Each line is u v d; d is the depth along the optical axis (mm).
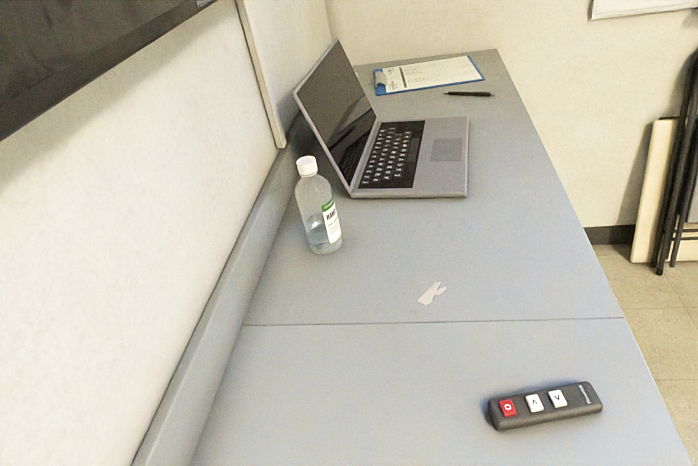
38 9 276
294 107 1077
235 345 649
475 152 970
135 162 483
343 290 703
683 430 1313
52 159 375
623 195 1818
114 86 455
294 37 1109
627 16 1420
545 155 917
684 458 440
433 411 523
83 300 400
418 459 482
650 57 1486
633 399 495
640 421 475
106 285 429
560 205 783
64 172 387
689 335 1555
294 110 1075
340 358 603
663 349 1530
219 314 609
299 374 593
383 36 1546
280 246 817
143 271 486
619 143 1684
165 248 529
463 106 1162
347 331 637
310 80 850
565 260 678
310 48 1260
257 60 821
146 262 492
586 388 498
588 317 591
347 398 554
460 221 792
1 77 249
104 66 333
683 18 1404
